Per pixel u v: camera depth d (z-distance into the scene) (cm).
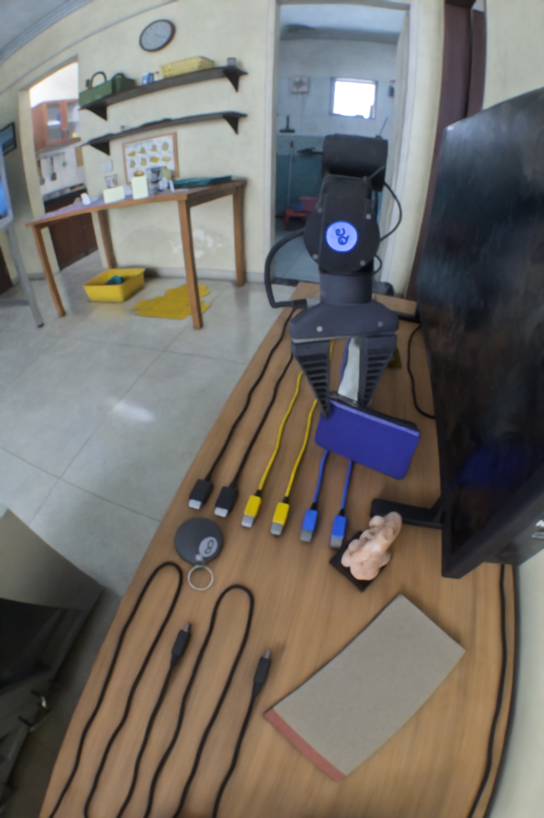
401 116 130.1
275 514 36.4
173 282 225.1
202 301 198.6
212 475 41.4
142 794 13.1
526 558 22.1
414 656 25.0
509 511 18.6
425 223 153.9
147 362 150.7
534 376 18.4
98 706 19.5
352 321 31.7
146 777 14.8
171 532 35.3
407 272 188.7
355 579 30.9
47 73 107.1
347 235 21.5
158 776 15.2
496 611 27.8
